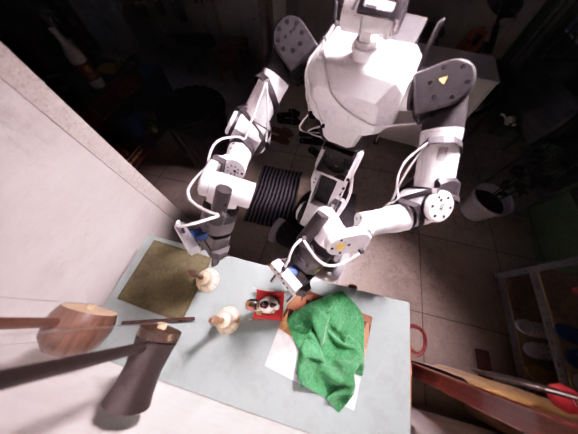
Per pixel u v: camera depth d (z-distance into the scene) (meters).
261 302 0.585
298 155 2.013
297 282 0.474
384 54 0.478
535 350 1.155
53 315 0.429
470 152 2.036
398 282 1.435
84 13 2.578
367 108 0.501
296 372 0.574
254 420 0.516
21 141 0.465
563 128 1.198
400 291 1.407
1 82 0.416
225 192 0.404
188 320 0.638
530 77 1.312
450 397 1.133
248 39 2.738
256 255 1.530
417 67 0.512
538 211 1.561
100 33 2.763
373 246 1.563
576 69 1.340
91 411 0.382
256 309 0.582
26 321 0.367
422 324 1.309
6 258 0.482
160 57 2.944
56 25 1.169
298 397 0.558
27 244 0.514
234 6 2.457
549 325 1.063
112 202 0.712
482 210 1.510
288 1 1.941
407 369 0.588
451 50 1.481
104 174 0.665
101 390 0.454
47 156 0.516
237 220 1.670
